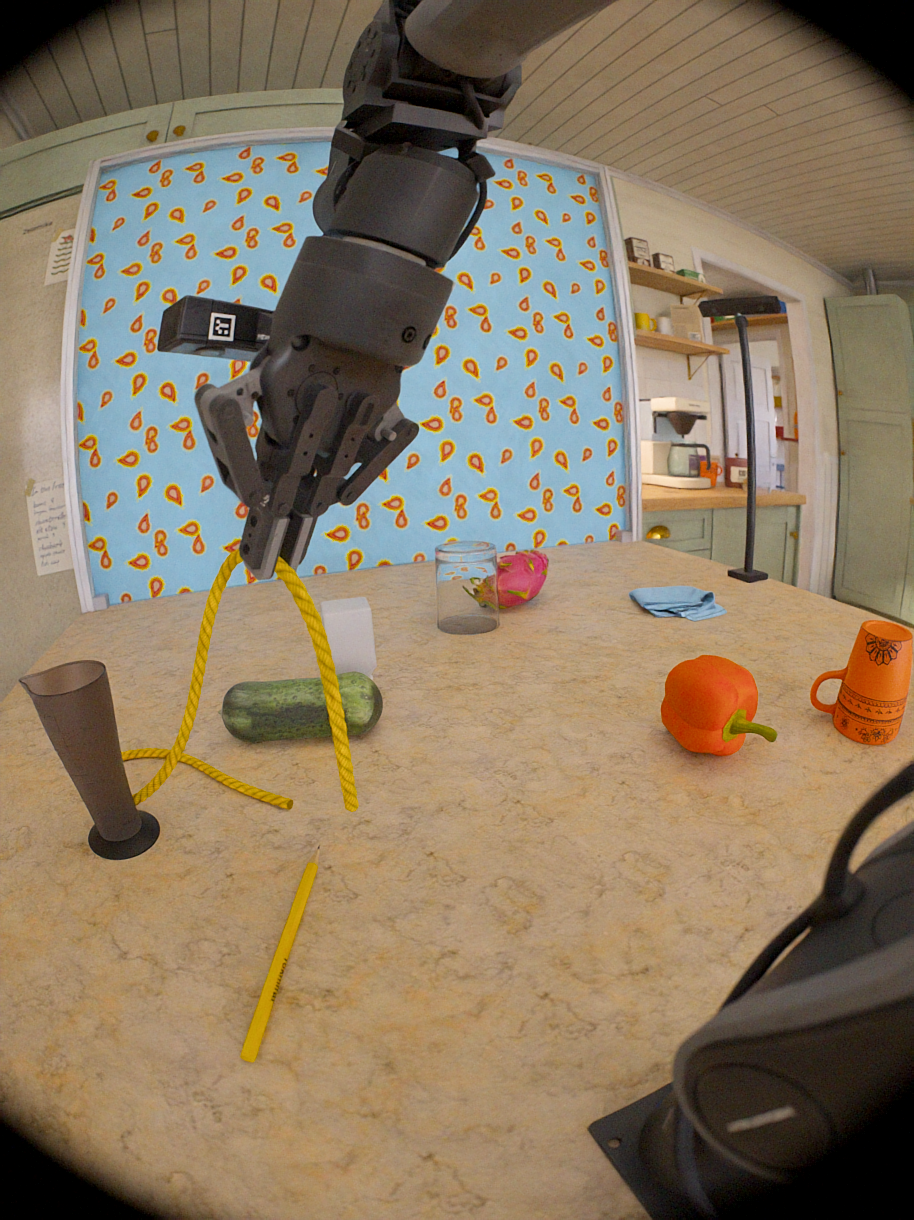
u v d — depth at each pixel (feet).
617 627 2.283
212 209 2.601
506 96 0.518
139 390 2.818
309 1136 0.391
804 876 0.777
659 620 2.332
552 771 1.307
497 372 3.538
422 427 3.479
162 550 3.126
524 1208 0.273
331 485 0.892
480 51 0.395
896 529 7.697
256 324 0.836
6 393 2.762
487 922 0.839
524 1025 0.603
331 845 1.066
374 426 0.926
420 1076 0.515
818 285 7.817
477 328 3.413
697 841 0.970
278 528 0.865
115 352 2.686
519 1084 0.490
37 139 2.113
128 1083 0.404
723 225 6.744
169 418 2.938
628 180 5.985
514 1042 0.571
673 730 1.290
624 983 0.655
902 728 1.163
